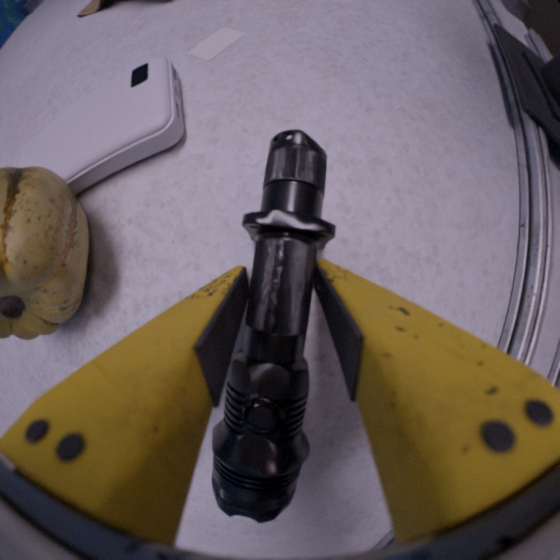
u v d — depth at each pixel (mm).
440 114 105
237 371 83
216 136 113
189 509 119
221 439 80
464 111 104
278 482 73
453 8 97
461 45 100
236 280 85
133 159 108
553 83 58
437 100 105
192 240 115
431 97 105
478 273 106
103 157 97
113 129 93
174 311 58
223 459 73
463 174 106
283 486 74
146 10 116
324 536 114
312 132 111
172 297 116
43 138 96
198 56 113
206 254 115
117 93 92
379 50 106
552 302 101
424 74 105
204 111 114
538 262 85
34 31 130
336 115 110
